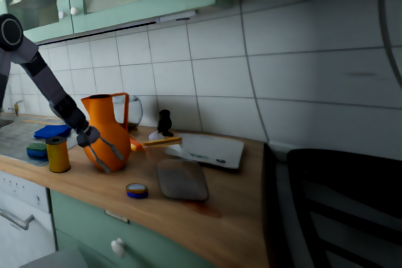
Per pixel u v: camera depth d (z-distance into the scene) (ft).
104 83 4.213
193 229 1.785
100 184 2.403
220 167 2.475
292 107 2.824
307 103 2.778
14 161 3.235
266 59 2.854
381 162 2.536
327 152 2.566
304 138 2.835
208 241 1.712
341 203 2.412
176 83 3.438
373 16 2.588
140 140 3.309
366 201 2.180
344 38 2.642
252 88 2.945
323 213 2.142
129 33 3.805
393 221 2.342
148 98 3.730
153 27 3.553
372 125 2.672
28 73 1.955
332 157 2.556
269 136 2.947
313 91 2.748
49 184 2.661
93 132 2.147
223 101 3.115
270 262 1.695
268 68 2.856
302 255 1.923
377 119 2.658
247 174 2.377
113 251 2.197
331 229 2.153
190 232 1.762
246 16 2.898
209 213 1.919
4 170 3.227
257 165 2.521
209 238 1.732
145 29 3.634
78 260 2.388
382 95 2.626
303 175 2.452
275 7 2.785
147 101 3.747
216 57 3.099
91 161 2.909
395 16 2.559
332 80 2.696
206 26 3.126
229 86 3.058
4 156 3.453
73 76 4.650
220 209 1.960
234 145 2.770
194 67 3.266
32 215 3.048
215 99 3.163
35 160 3.147
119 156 2.163
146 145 2.111
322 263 1.732
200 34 3.177
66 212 2.670
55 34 3.587
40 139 3.924
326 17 2.664
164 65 3.515
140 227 2.097
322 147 2.803
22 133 4.404
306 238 1.851
